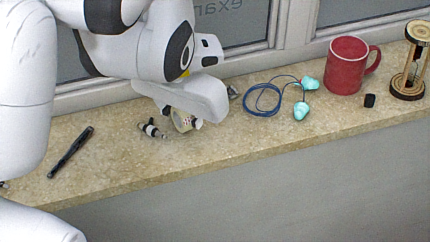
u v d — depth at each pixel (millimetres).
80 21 880
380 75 1672
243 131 1547
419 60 1710
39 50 833
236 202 1674
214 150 1510
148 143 1516
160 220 1626
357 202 1847
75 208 1503
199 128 1510
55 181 1444
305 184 1717
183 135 1534
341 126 1565
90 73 1299
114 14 863
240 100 1606
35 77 837
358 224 1922
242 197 1669
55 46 860
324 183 1740
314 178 1712
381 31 1710
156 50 1246
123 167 1473
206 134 1538
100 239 1601
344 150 1677
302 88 1619
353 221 1903
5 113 834
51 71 858
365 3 1669
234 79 1648
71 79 1535
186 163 1485
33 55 829
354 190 1804
